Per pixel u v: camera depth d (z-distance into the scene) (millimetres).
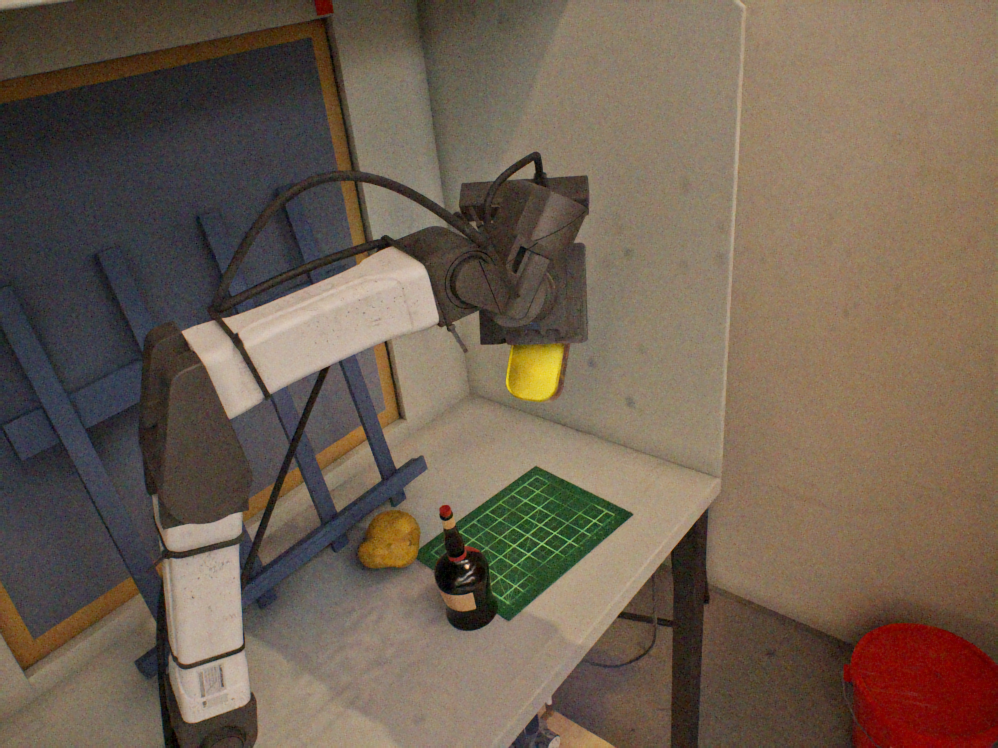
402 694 849
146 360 587
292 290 987
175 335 577
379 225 1115
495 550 1023
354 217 1096
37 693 891
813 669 1883
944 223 1383
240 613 656
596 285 1092
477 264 629
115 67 804
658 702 1846
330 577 1014
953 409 1520
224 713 672
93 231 827
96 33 768
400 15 1051
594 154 999
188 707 653
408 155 1125
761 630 1997
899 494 1672
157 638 743
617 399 1163
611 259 1056
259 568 969
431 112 1139
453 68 1079
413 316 625
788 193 1533
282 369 589
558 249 681
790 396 1732
